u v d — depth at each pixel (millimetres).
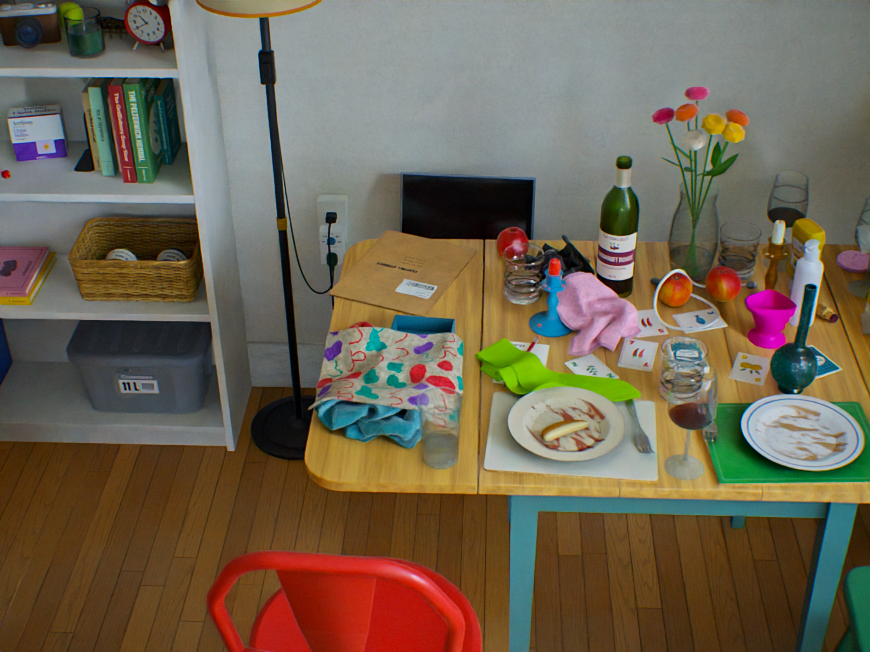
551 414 2282
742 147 3150
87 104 2985
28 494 3275
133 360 3277
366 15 3013
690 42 3008
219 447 3416
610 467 2173
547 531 3133
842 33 2976
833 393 2341
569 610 2921
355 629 1921
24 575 3040
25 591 2998
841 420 2238
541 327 2510
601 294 2542
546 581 2996
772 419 2259
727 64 3033
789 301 2449
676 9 2965
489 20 3004
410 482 2161
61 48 2909
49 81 3134
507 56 3051
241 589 2991
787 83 3052
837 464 2140
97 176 3062
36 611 2945
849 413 2282
